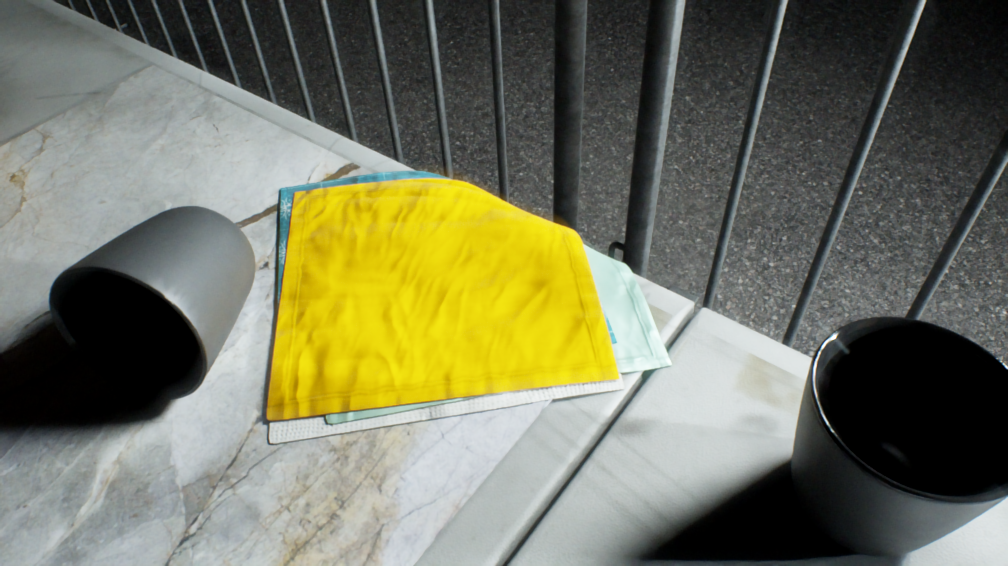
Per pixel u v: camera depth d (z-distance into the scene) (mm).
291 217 491
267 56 2126
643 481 355
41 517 350
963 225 722
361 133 1837
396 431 378
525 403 385
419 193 502
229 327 391
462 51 2097
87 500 356
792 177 1656
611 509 346
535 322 419
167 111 594
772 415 378
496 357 402
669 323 423
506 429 376
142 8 2386
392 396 388
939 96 1860
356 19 2260
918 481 337
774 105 1855
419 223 481
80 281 376
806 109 1838
